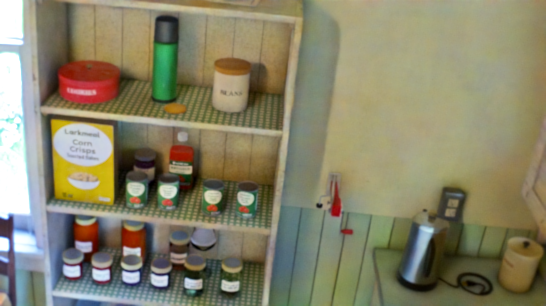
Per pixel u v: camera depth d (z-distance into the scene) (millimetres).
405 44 2180
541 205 1805
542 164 1845
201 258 2343
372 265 2572
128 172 2397
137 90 2177
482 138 2316
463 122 2292
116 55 2225
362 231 2504
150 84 2232
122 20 2173
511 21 2129
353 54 2202
